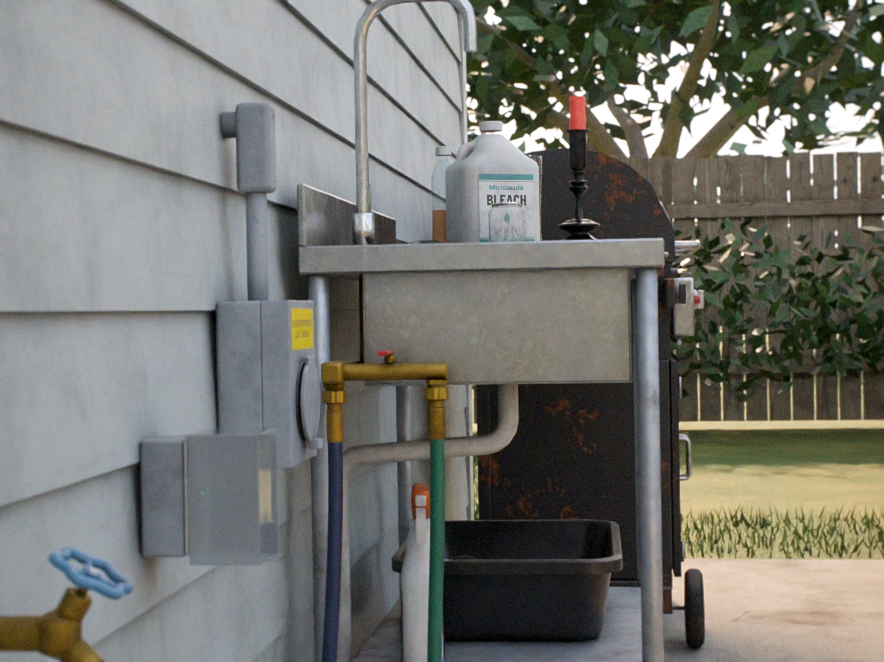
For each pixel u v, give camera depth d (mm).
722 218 10192
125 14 1612
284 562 2296
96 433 1480
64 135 1402
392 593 3309
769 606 4143
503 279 2280
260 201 1965
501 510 3751
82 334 1464
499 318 2281
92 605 1461
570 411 3729
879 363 10053
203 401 1857
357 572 2927
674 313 3687
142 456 1600
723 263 10195
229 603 1976
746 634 3797
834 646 3651
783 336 10158
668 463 3692
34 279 1329
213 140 1925
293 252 2392
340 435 2234
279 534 2279
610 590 3062
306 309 1998
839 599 4227
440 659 2203
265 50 2218
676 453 3721
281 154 2315
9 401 1280
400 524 3156
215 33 1939
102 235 1513
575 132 3037
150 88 1678
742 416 10194
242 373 1899
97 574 1175
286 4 2380
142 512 1601
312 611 2507
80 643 1175
